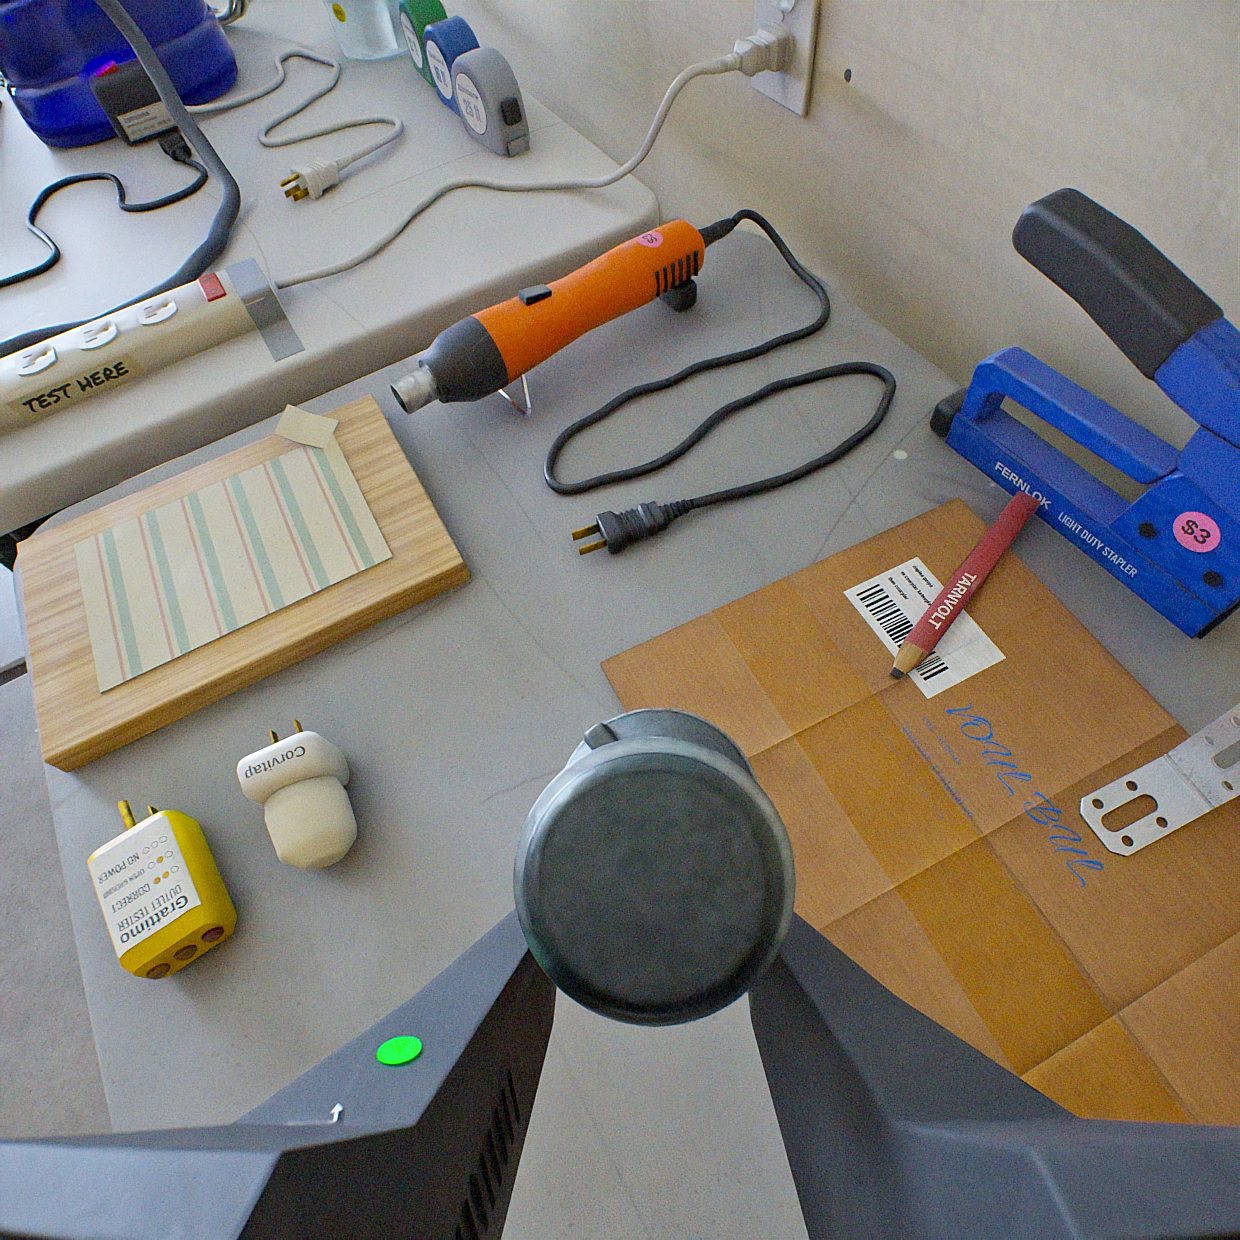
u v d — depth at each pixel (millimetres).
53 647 407
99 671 395
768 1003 99
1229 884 316
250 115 769
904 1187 61
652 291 502
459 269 594
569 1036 308
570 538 444
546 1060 304
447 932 333
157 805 373
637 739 78
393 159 696
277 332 567
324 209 658
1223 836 327
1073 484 409
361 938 334
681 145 722
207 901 321
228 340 566
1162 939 307
